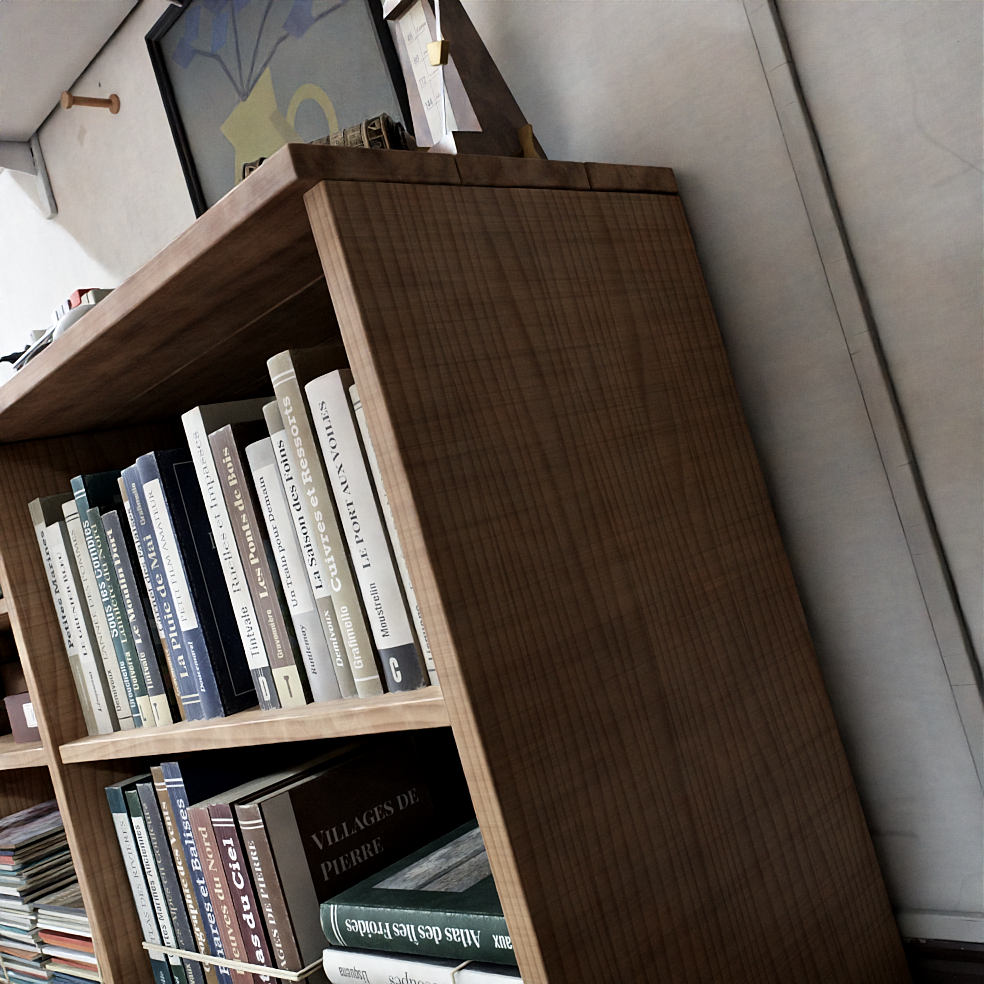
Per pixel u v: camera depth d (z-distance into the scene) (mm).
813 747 807
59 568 1037
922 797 812
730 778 733
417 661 684
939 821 806
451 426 633
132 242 1501
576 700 651
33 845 1321
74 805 1038
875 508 801
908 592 793
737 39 816
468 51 899
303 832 874
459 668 596
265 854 853
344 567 716
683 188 870
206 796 946
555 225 742
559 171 758
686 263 841
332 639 746
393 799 940
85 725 1062
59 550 1030
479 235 687
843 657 839
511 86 978
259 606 803
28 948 1325
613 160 914
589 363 732
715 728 734
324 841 885
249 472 792
